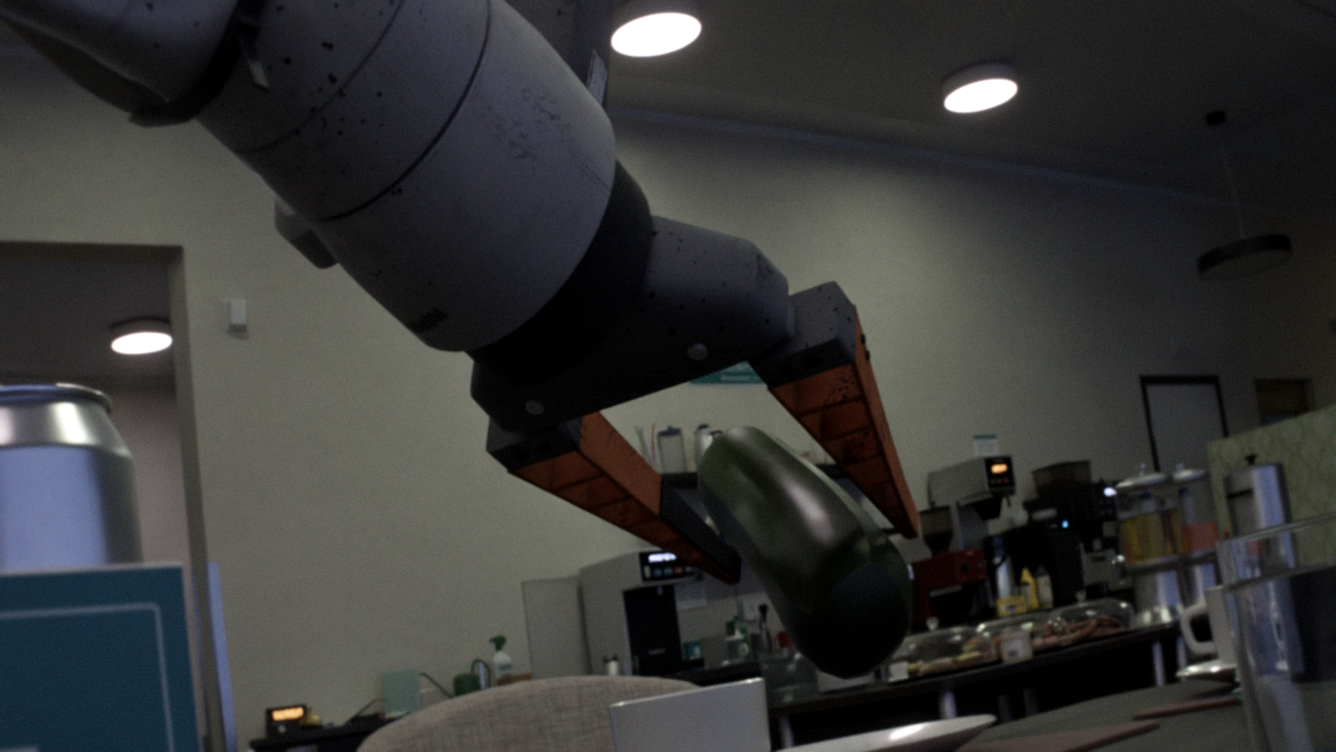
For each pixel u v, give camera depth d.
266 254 5.928
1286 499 5.341
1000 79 7.409
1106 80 7.946
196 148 5.818
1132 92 8.193
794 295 0.440
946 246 8.578
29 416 0.353
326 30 0.319
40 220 5.351
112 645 0.196
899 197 8.405
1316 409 11.130
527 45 0.367
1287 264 11.252
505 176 0.358
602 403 0.449
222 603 5.526
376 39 0.327
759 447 0.577
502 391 0.449
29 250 5.402
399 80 0.334
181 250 5.726
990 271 8.789
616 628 6.312
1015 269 8.948
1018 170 9.150
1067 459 8.902
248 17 0.306
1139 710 1.109
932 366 8.289
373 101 0.332
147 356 9.883
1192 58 7.796
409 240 0.358
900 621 0.485
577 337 0.398
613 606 6.327
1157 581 4.753
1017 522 8.215
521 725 1.459
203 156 5.832
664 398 7.059
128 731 0.195
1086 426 9.090
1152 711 1.006
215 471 5.614
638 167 7.245
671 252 0.413
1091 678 7.695
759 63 7.009
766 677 6.321
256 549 5.657
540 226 0.369
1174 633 4.584
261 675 5.565
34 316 8.584
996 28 7.033
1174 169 9.801
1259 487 5.321
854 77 7.375
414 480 6.152
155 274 8.312
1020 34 7.151
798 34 6.756
